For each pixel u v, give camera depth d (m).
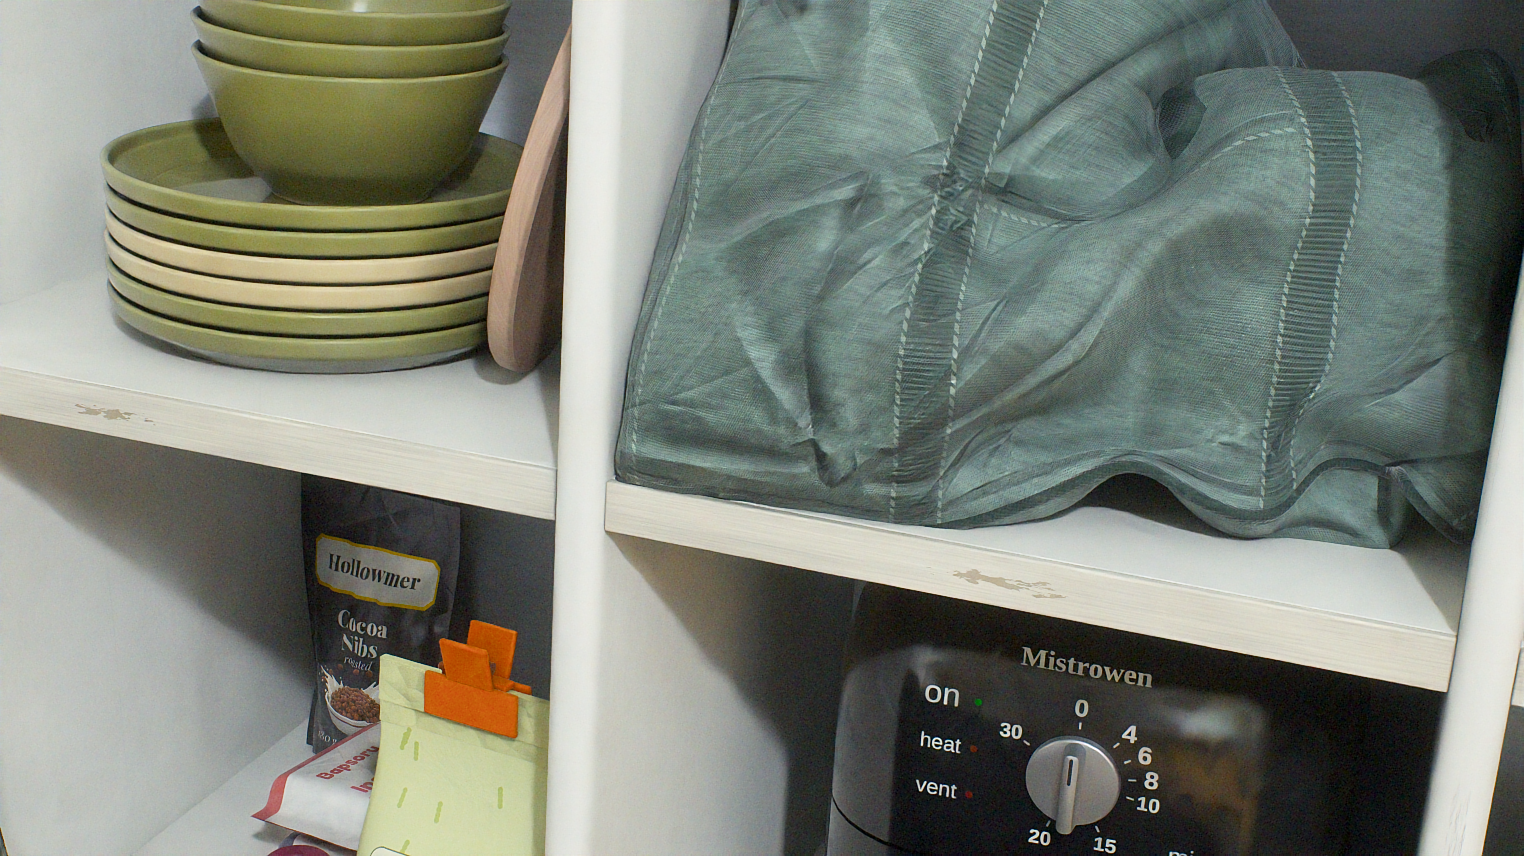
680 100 0.922
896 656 1.009
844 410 0.855
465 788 1.064
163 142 1.114
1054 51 0.869
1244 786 0.968
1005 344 0.834
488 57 1.033
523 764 1.051
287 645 1.425
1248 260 0.862
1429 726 1.230
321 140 1.008
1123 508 0.919
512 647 1.051
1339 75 0.879
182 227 0.990
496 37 1.034
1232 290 0.869
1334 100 0.865
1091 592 0.854
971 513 0.881
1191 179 0.854
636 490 0.909
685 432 0.883
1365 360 0.868
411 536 1.357
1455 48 1.123
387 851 1.071
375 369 1.024
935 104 0.854
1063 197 0.878
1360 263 0.860
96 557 1.208
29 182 1.101
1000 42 0.862
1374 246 0.858
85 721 1.224
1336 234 0.853
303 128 1.005
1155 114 0.909
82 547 1.194
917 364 0.839
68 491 1.174
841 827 1.057
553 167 0.912
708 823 1.126
